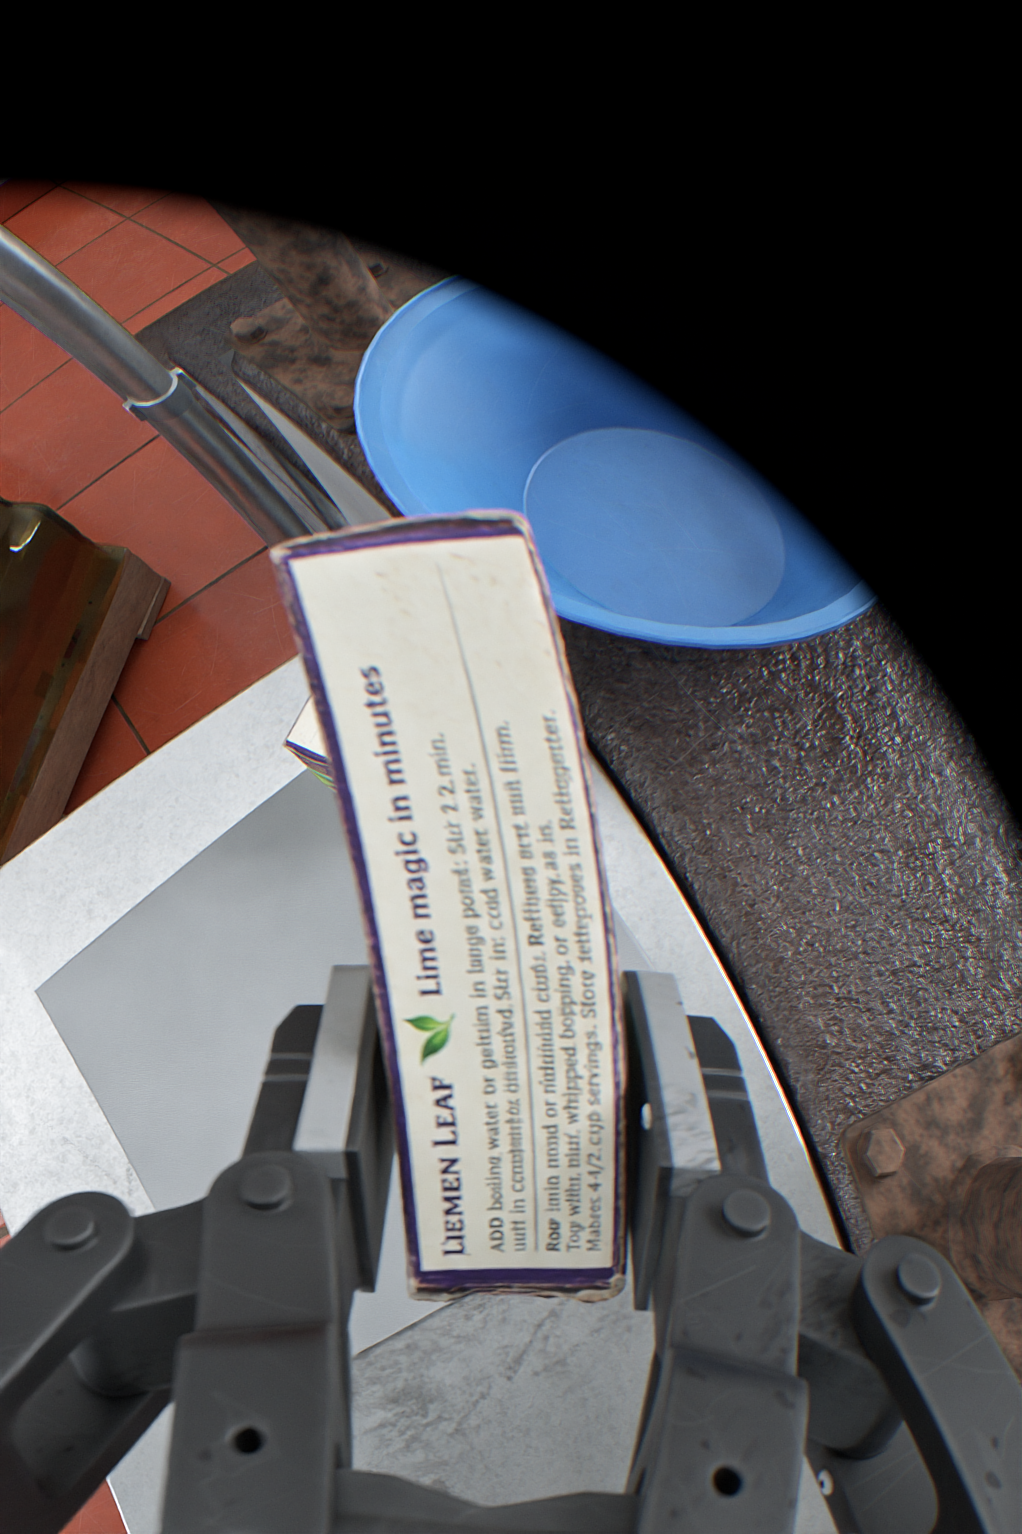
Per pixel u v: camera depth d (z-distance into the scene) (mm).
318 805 378
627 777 296
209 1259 90
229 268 910
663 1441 58
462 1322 377
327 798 374
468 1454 380
